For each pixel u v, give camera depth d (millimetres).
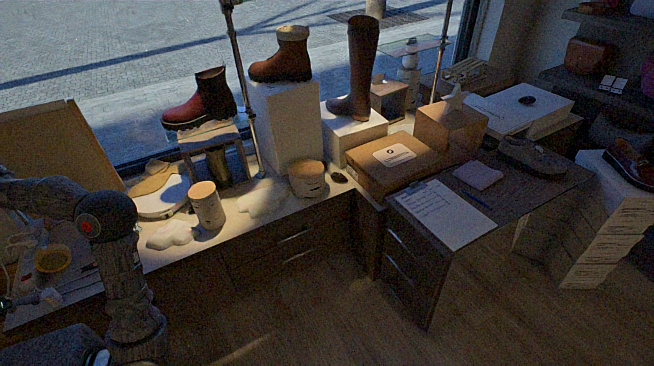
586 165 1371
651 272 1630
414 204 1214
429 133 1473
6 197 558
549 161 1281
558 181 1282
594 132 1882
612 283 1594
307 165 1391
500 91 1974
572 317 1476
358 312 1539
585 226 1387
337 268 1729
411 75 1789
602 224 1292
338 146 1461
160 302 1282
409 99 1883
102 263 571
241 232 1266
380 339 1440
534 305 1527
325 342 1441
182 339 1479
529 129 1647
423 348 1403
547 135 1676
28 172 1223
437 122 1400
